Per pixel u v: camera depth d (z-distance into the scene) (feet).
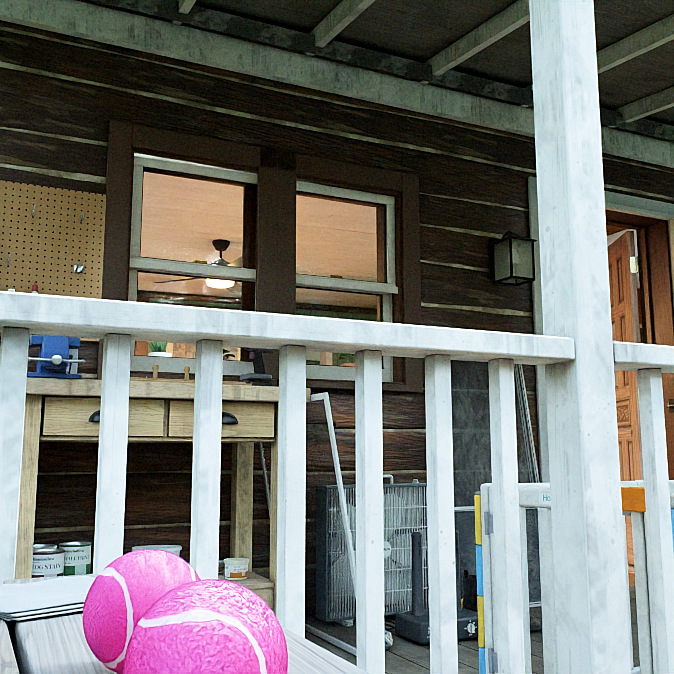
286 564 3.575
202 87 11.172
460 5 10.653
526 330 13.123
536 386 13.005
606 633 4.207
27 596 2.049
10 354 3.187
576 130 4.639
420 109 12.639
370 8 10.853
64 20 10.258
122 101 10.619
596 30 11.213
